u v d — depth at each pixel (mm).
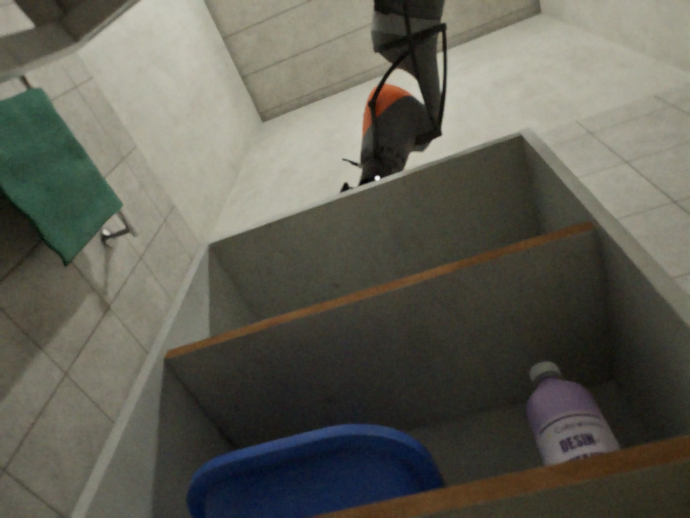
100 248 1126
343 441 483
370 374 681
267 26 2420
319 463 487
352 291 951
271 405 715
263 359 664
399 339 646
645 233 917
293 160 1989
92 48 1340
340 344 650
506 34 2321
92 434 944
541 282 596
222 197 1866
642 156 1119
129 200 1290
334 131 2096
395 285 606
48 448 846
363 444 486
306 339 645
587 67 1647
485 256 586
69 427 899
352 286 945
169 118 1648
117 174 1274
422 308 617
